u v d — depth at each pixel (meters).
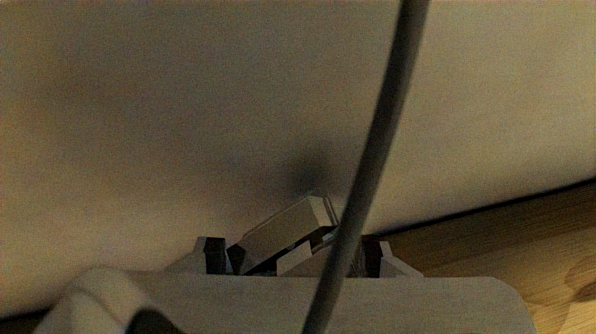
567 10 0.168
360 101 0.201
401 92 0.091
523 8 0.162
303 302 0.184
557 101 0.254
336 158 0.254
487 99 0.230
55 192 0.189
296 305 0.181
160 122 0.168
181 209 0.260
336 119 0.211
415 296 0.196
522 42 0.185
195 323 0.163
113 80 0.134
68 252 0.271
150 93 0.149
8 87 0.112
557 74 0.221
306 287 0.192
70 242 0.255
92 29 0.110
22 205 0.187
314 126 0.211
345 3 0.138
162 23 0.120
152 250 0.319
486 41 0.179
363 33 0.156
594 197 0.467
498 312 0.193
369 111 0.212
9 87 0.113
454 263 0.444
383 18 0.150
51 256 0.268
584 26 0.181
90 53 0.118
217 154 0.209
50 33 0.103
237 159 0.221
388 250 0.245
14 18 0.091
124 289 0.075
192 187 0.236
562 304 0.441
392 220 0.420
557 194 0.465
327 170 0.267
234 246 0.235
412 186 0.338
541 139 0.311
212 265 0.224
